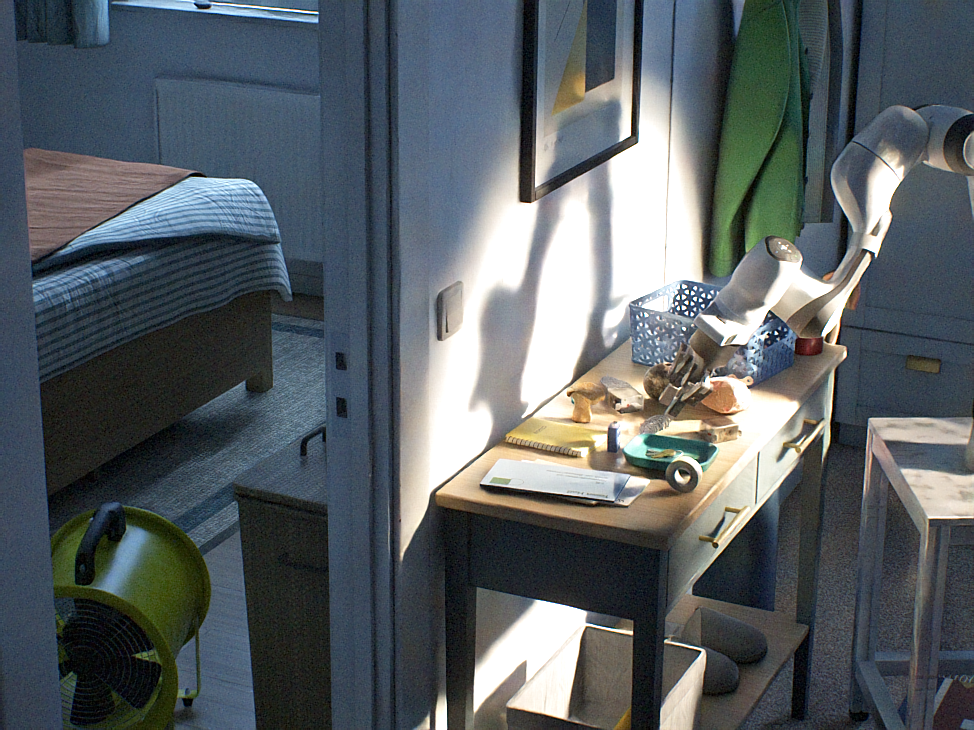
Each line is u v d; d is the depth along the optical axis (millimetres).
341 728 3321
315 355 6253
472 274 3314
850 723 4175
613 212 3855
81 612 3885
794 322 3453
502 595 3630
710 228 4402
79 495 5232
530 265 3527
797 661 4147
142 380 5353
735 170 4269
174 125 6773
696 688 3645
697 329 3468
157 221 5368
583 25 3558
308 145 6567
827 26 4477
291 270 6855
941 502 3612
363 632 3228
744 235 4414
